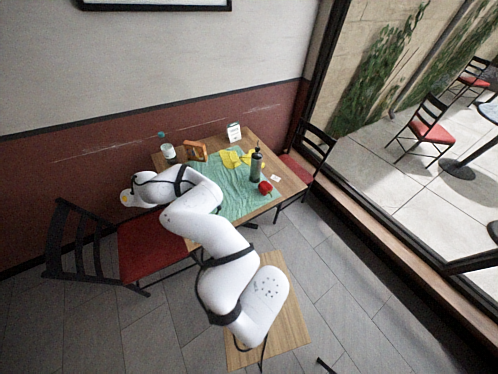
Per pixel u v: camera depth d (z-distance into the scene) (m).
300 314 0.627
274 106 1.547
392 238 1.339
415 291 1.363
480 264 0.985
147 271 0.954
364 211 1.483
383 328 1.223
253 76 1.237
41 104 0.772
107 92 0.866
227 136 1.278
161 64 0.906
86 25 0.692
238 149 1.219
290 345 0.572
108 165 1.112
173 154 1.039
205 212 0.449
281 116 1.688
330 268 1.457
